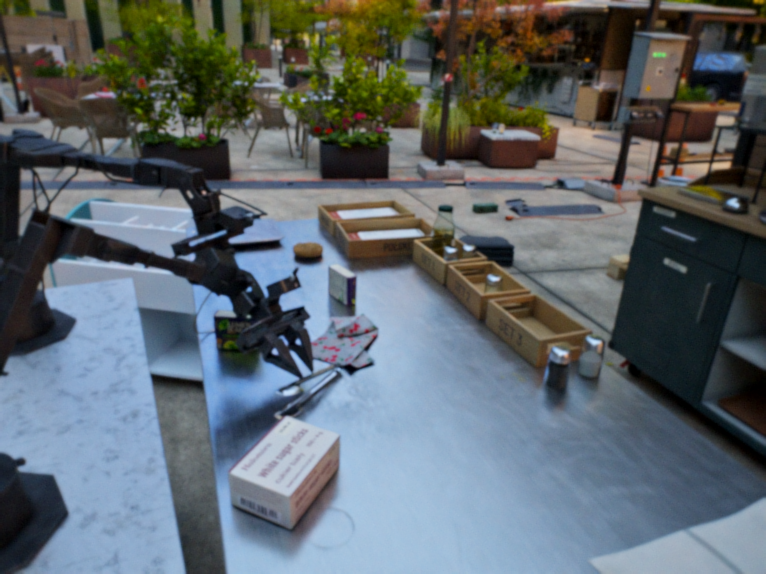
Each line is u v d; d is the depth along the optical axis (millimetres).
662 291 2355
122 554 711
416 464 811
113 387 1043
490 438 870
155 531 744
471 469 805
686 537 706
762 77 2117
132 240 2397
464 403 953
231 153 7630
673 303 2309
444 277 1410
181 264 879
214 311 1244
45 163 1002
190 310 2303
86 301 1373
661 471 815
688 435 894
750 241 1970
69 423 944
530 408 946
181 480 1991
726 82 15262
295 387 897
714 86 15633
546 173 7049
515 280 1303
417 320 1233
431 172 6468
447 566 655
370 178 6448
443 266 1401
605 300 3530
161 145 5907
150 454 880
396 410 929
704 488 787
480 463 818
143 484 821
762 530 721
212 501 1905
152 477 834
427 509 734
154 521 760
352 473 790
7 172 1053
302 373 1023
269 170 6722
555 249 4396
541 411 939
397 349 1114
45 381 1055
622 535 706
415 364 1064
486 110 7856
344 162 6326
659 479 800
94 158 991
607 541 696
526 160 7205
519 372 1049
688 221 2199
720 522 730
